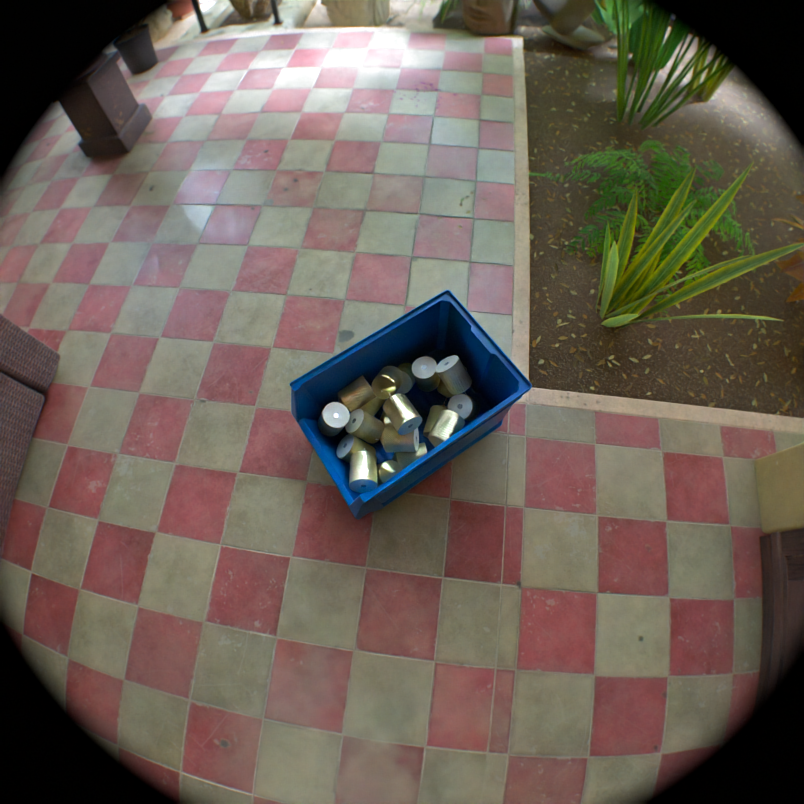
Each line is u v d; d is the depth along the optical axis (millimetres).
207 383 1223
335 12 2161
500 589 1002
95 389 1224
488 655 946
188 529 1065
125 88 1534
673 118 1788
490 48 1884
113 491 1104
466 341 1061
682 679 902
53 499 1095
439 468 1112
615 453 1121
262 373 1231
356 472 966
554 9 1784
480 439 1136
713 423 1146
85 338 1296
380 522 1066
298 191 1509
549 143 1697
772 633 884
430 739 878
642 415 1160
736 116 1832
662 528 1042
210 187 1537
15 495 1099
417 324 1043
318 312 1306
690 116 1801
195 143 1650
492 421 1049
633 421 1153
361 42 1926
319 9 2435
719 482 1081
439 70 1803
